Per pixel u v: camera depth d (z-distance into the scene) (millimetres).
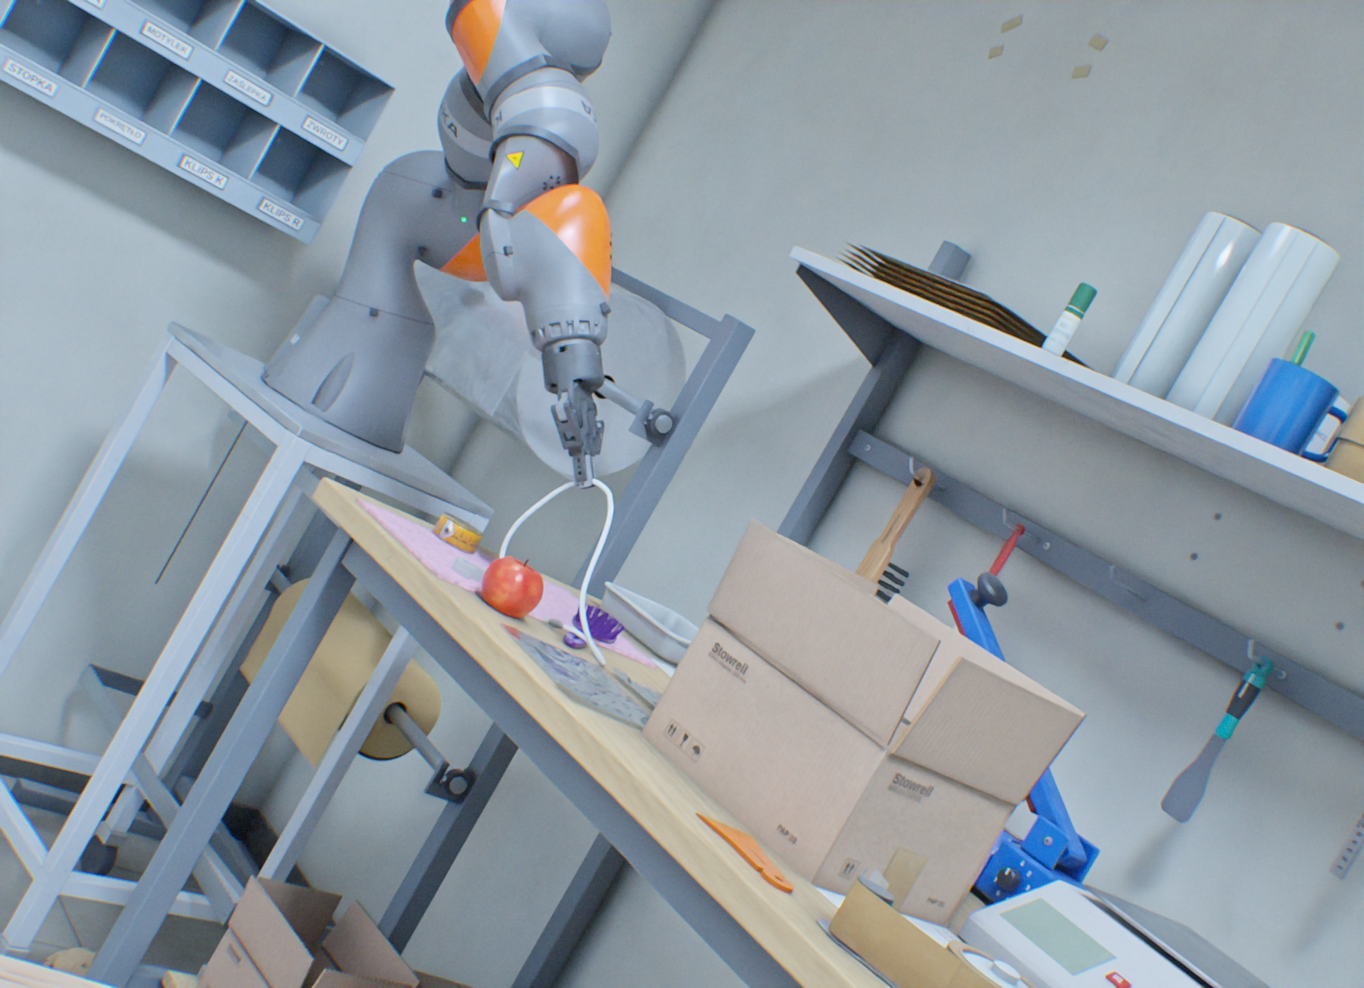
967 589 2252
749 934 1581
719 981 2564
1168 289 2175
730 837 1642
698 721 1837
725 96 3393
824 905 1614
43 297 3062
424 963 3059
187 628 2517
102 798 2536
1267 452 1888
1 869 2956
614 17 3442
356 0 3170
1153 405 2017
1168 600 2218
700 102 3446
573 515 3238
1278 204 2375
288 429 2522
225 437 3317
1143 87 2628
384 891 3218
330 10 3152
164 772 3485
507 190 2284
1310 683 2042
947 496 2546
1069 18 2796
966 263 2730
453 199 2695
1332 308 2255
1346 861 1891
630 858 1726
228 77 2932
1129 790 2201
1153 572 2296
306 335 2746
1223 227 2156
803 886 1639
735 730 1797
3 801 2681
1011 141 2785
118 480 3239
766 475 2901
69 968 2639
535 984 2753
